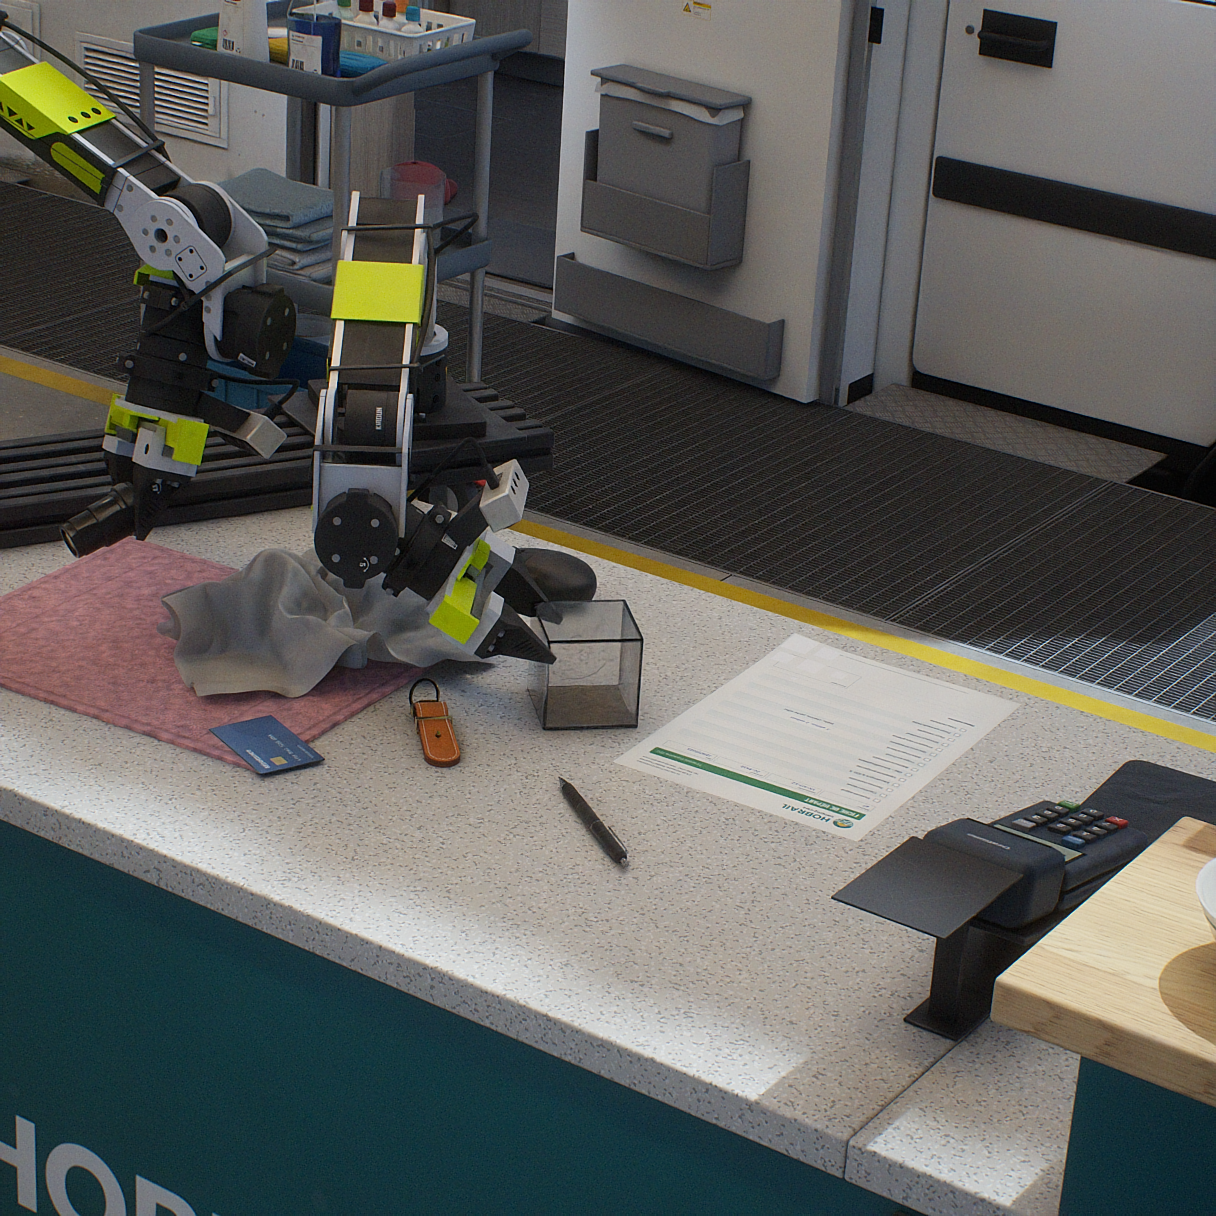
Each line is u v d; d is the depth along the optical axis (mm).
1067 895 1884
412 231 2356
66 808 2075
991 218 5745
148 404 2241
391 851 2044
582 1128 1883
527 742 2218
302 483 2641
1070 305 5701
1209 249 5487
